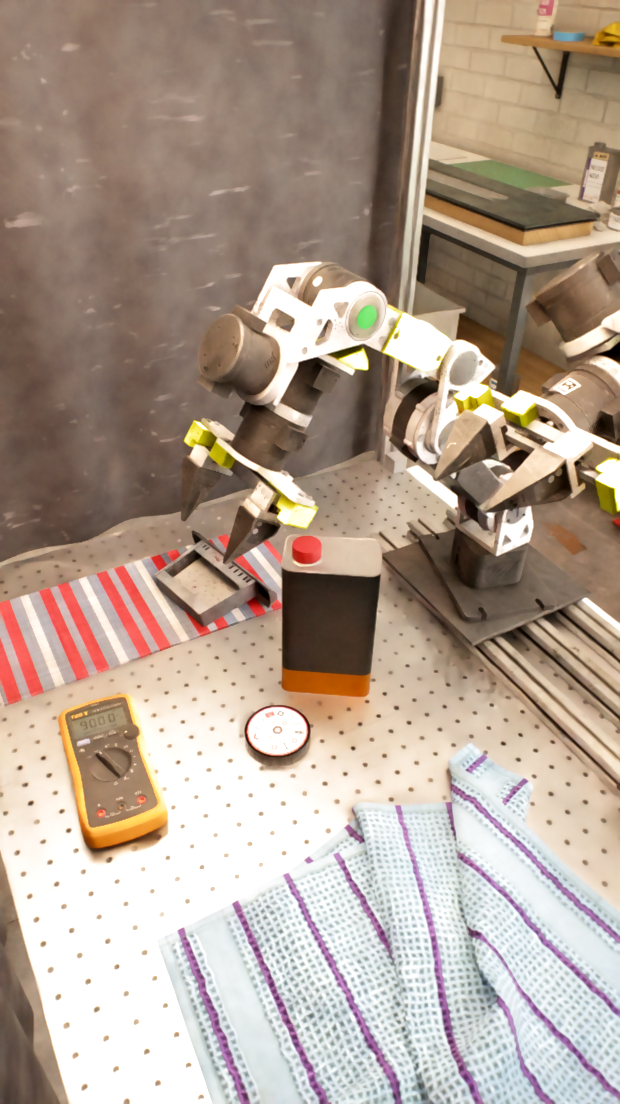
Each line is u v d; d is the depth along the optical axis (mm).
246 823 792
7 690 924
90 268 969
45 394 1015
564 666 948
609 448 541
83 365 1026
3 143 838
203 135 943
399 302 1173
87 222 938
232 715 904
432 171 2844
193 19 869
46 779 830
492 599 1007
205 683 943
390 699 928
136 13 837
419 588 1036
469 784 808
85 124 878
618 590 2445
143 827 759
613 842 782
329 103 993
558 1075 612
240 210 1019
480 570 1004
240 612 1040
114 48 846
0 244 895
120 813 758
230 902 726
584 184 2726
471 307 3755
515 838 767
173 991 663
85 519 1148
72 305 975
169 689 935
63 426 1050
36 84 827
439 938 686
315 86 971
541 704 894
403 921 695
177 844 772
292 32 926
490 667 963
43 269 927
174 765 847
